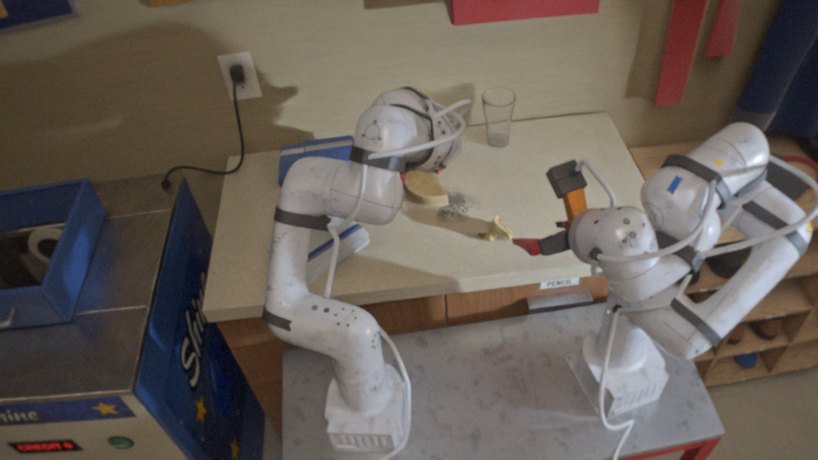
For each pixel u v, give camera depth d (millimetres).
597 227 742
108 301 1167
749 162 754
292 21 1205
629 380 977
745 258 1448
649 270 733
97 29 1163
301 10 1190
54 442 1171
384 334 991
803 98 1299
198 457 1290
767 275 771
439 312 1219
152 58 1227
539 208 1222
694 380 1045
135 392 1051
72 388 1032
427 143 831
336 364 896
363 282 1126
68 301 1137
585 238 768
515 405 1046
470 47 1288
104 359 1072
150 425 1142
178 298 1311
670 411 1010
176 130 1363
